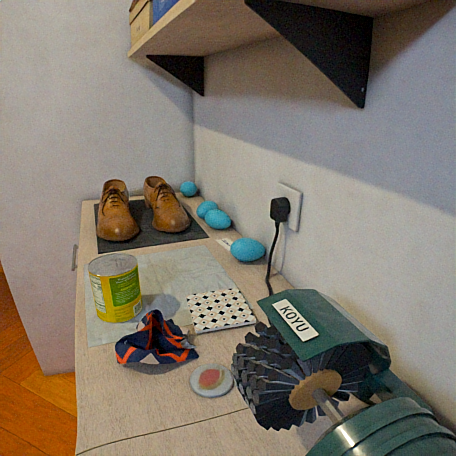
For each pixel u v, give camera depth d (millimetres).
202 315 545
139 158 1152
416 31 322
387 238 413
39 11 871
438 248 345
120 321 535
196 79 979
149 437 347
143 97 1077
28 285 1191
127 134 1106
